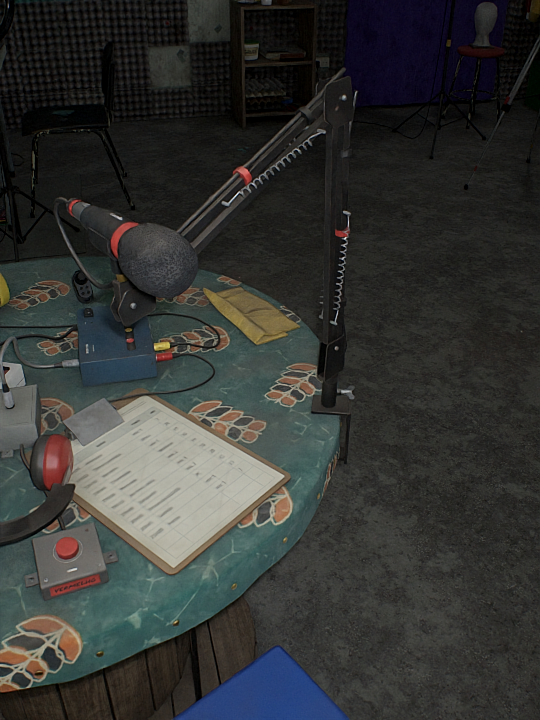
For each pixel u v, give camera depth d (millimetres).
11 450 1018
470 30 5423
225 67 5237
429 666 1561
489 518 1935
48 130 3501
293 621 1658
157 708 1417
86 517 915
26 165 4401
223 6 5023
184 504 929
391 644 1608
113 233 661
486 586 1744
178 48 5099
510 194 4021
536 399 2391
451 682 1529
